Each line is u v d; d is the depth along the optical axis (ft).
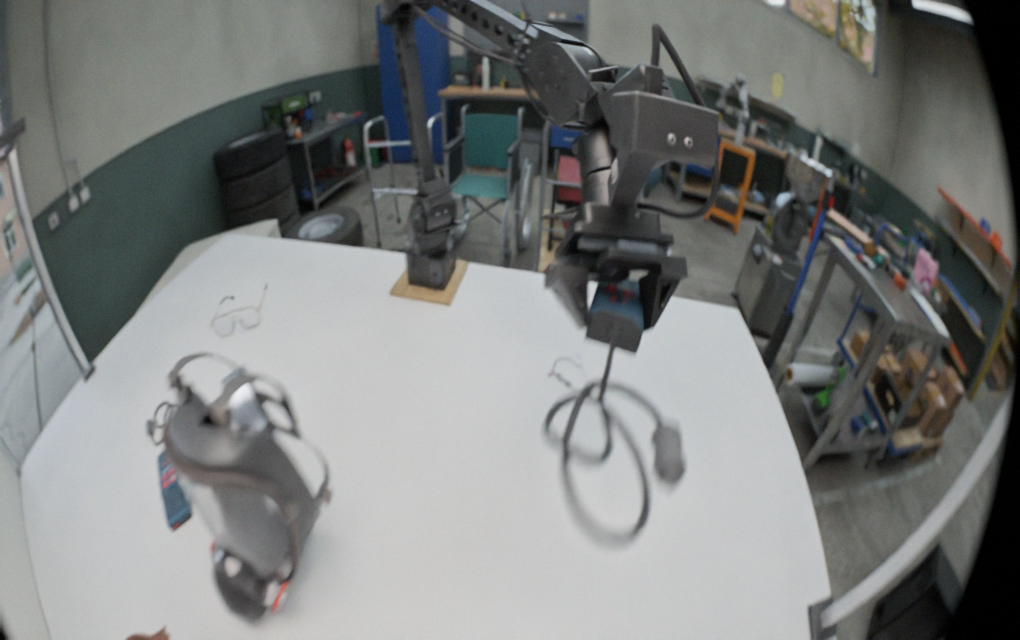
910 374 2.411
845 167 8.615
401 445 1.522
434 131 13.606
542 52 0.955
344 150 13.396
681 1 9.154
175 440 0.677
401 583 1.044
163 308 2.365
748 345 1.888
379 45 12.201
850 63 6.232
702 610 0.820
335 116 10.408
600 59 0.967
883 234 4.538
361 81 14.281
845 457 2.946
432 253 2.339
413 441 1.541
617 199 0.869
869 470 2.491
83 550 0.601
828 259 3.008
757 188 11.449
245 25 7.162
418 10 1.491
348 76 13.204
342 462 1.434
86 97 2.848
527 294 2.421
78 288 3.482
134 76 4.069
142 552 0.819
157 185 5.581
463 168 7.840
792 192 10.372
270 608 0.877
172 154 5.879
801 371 3.507
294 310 2.326
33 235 0.847
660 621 0.843
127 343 1.949
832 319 5.716
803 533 0.861
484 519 1.251
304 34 9.870
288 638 0.808
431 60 12.108
